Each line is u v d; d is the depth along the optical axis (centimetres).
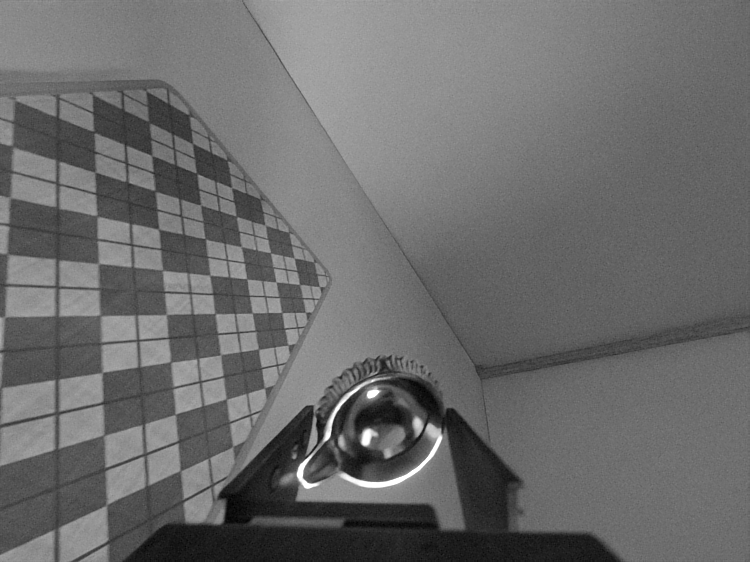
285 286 24.9
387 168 46.6
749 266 46.6
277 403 20.6
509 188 45.4
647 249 47.8
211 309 18.4
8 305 11.3
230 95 28.0
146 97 19.7
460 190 46.9
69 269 13.2
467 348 71.3
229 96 27.8
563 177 43.0
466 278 57.9
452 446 13.1
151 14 23.0
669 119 36.6
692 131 37.0
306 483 11.9
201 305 18.0
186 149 21.0
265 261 23.9
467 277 57.7
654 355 57.5
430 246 54.6
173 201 18.7
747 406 45.2
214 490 15.1
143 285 15.6
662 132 37.6
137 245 16.0
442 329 61.3
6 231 12.0
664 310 54.6
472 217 49.5
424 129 42.1
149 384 14.3
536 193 45.1
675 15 31.0
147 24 22.3
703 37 31.7
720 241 45.0
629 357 59.7
